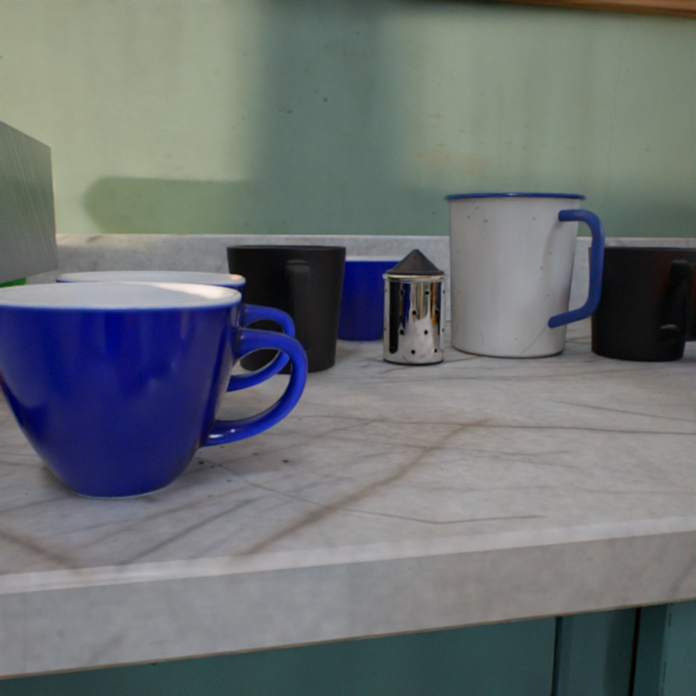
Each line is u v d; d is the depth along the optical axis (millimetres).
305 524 243
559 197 537
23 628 205
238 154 731
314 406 407
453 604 234
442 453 322
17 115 681
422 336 526
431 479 288
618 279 549
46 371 230
